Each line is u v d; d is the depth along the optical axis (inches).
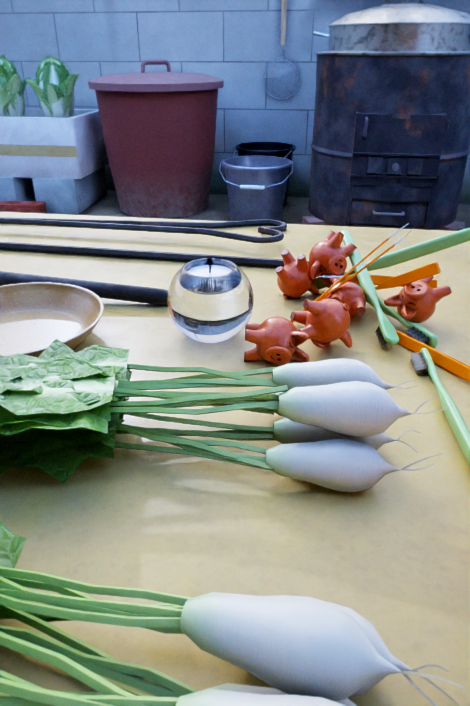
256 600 7.65
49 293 20.72
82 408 12.10
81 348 18.33
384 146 72.16
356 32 69.74
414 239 28.67
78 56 101.49
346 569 10.56
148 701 6.77
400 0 83.95
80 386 12.91
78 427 12.02
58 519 11.68
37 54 102.43
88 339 18.89
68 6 97.86
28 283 20.73
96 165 99.15
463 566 10.61
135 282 23.47
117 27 98.23
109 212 96.74
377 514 11.80
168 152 87.14
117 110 84.93
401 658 9.02
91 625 9.54
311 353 18.01
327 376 13.11
